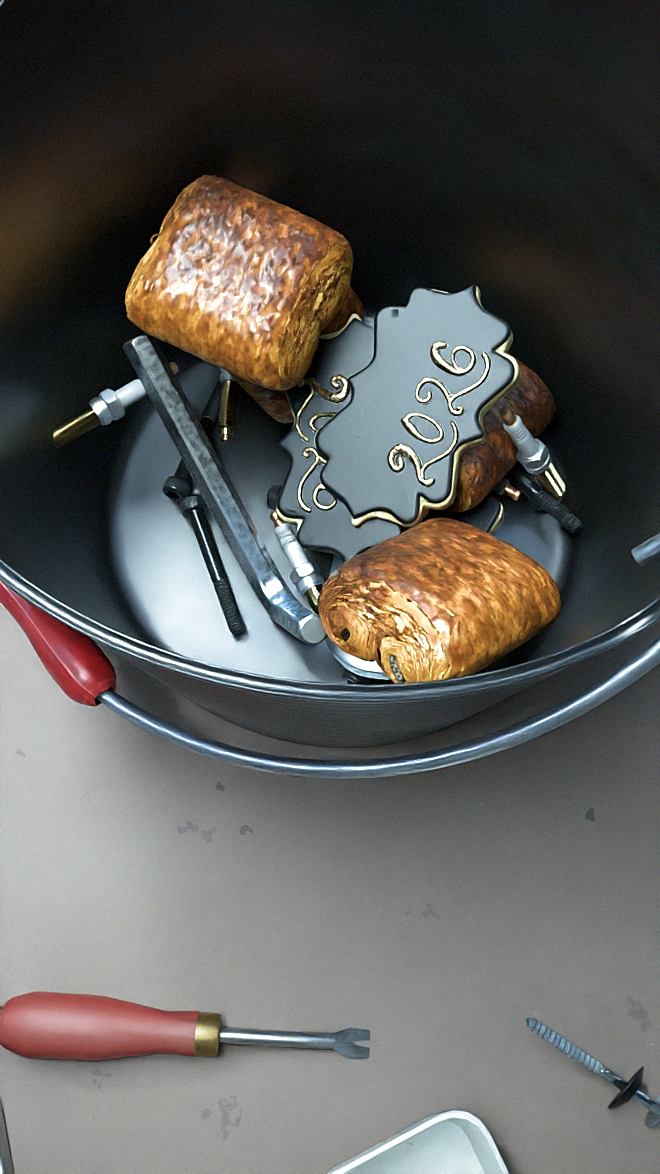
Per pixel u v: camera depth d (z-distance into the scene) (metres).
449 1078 0.472
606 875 0.504
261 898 0.500
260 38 0.467
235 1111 0.467
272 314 0.469
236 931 0.494
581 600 0.503
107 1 0.429
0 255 0.445
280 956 0.490
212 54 0.467
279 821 0.512
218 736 0.527
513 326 0.565
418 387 0.498
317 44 0.473
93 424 0.511
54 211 0.468
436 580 0.451
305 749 0.525
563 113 0.461
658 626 0.548
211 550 0.545
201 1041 0.459
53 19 0.420
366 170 0.528
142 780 0.519
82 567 0.496
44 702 0.533
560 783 0.519
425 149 0.511
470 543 0.475
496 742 0.332
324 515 0.516
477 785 0.519
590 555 0.526
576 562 0.546
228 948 0.492
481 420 0.500
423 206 0.539
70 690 0.396
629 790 0.518
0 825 0.511
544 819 0.513
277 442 0.581
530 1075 0.473
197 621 0.544
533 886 0.502
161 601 0.548
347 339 0.519
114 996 0.484
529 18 0.442
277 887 0.501
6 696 0.534
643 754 0.524
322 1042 0.467
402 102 0.493
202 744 0.380
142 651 0.305
